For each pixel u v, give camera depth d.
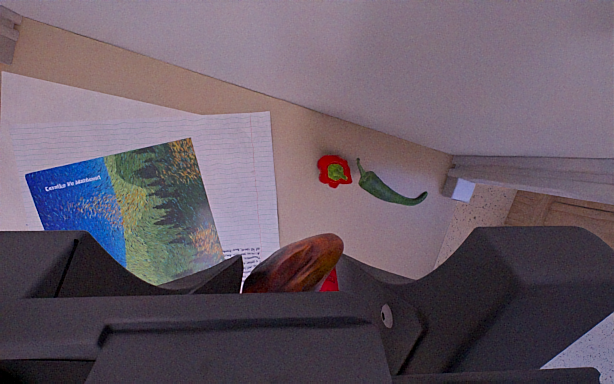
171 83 0.361
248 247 0.395
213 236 0.388
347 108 0.310
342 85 0.231
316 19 0.137
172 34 0.231
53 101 0.352
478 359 0.052
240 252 0.394
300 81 0.257
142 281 0.056
